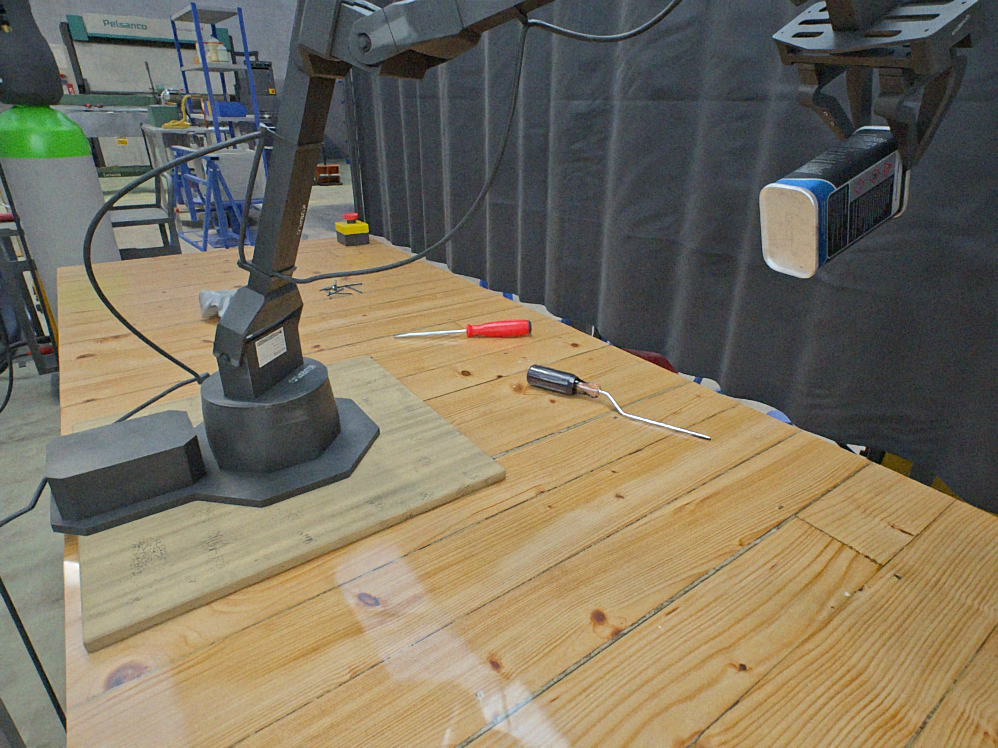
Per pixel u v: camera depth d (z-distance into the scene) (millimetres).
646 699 381
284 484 552
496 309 1096
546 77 960
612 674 397
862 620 443
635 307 898
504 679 392
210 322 1007
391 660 404
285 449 569
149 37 8478
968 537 531
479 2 397
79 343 912
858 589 471
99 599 434
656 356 1140
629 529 532
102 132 6700
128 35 8334
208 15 5017
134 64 8553
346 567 483
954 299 574
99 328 972
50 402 2265
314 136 486
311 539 496
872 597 464
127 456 513
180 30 8665
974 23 339
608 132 884
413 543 511
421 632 425
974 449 568
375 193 1623
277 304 547
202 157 3479
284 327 590
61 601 1378
